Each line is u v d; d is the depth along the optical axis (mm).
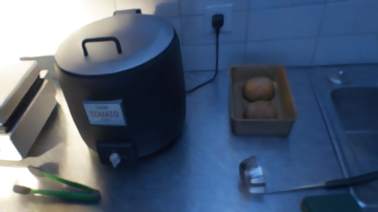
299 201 663
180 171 783
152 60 653
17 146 862
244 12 918
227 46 1004
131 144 740
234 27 956
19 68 942
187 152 825
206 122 895
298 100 888
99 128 737
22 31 1136
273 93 895
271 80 961
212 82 1028
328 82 916
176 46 699
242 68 957
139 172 807
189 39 1015
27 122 907
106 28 762
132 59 646
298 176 708
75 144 934
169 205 717
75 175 842
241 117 878
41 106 979
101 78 644
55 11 1049
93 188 766
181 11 956
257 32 951
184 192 735
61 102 1114
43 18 1077
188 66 1087
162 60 660
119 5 985
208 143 834
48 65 1219
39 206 788
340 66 962
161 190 752
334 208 605
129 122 710
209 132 863
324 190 671
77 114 753
